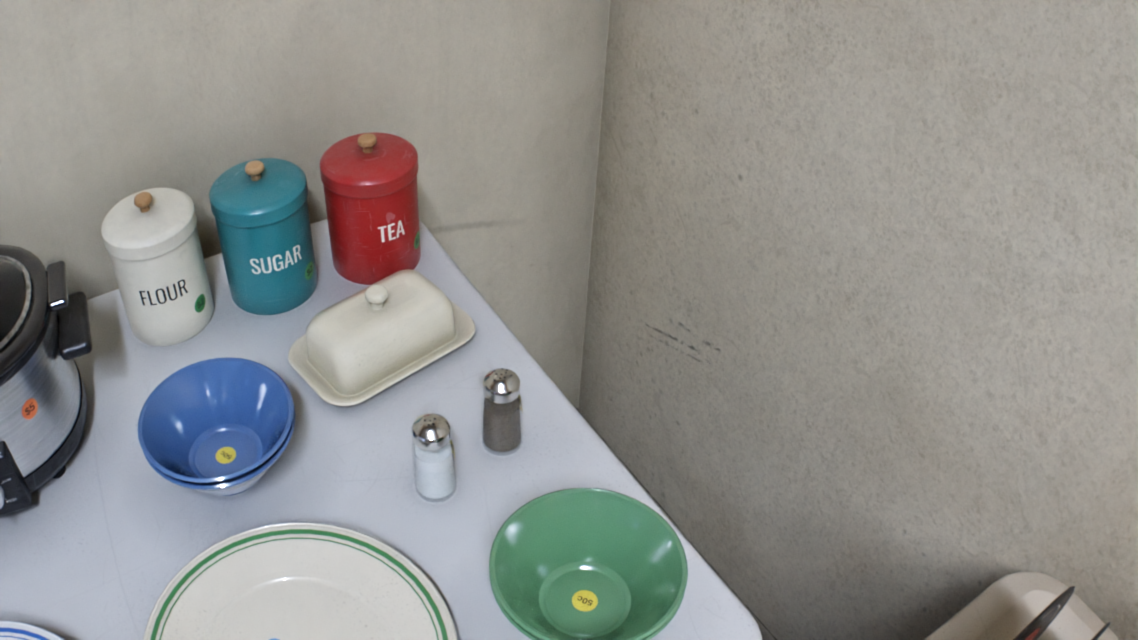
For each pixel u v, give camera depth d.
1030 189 0.778
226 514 0.792
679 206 1.284
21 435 0.722
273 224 0.930
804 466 1.218
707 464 1.434
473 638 0.723
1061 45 0.694
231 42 0.988
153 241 0.866
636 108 1.296
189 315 0.945
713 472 1.426
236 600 0.706
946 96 0.830
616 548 0.759
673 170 1.269
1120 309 0.724
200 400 0.835
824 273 1.071
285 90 1.068
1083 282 0.754
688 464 1.485
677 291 1.357
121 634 0.677
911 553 1.074
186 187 1.062
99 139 0.953
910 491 1.047
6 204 0.916
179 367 0.928
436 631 0.693
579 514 0.760
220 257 1.074
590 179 1.448
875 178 0.951
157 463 0.738
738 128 1.121
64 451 0.781
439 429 0.782
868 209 0.975
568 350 1.662
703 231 1.254
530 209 1.415
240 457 0.822
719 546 1.480
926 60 0.836
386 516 0.810
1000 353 0.869
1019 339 0.842
